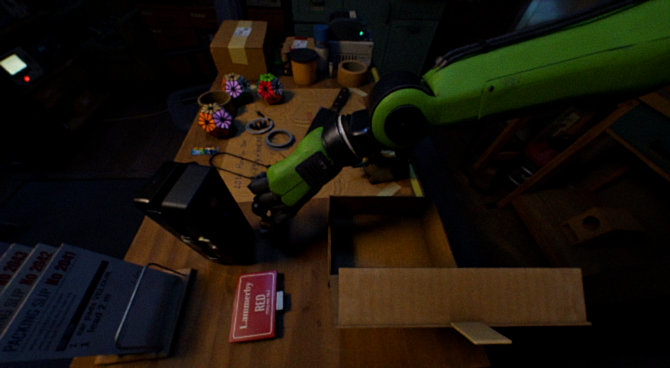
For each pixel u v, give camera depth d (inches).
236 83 23.79
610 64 6.36
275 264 14.98
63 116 68.39
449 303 6.26
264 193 11.72
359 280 6.20
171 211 8.85
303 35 74.27
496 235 55.73
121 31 66.18
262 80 23.92
